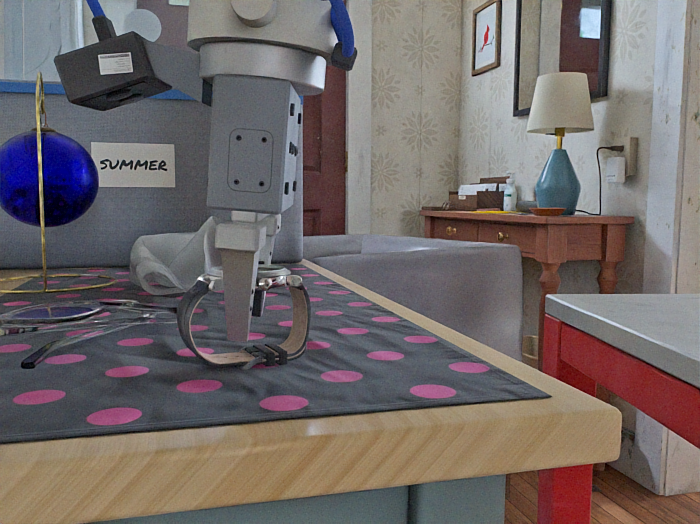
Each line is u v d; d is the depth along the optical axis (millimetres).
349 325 446
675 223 1761
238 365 331
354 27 2921
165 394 288
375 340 399
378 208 3056
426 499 292
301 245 881
